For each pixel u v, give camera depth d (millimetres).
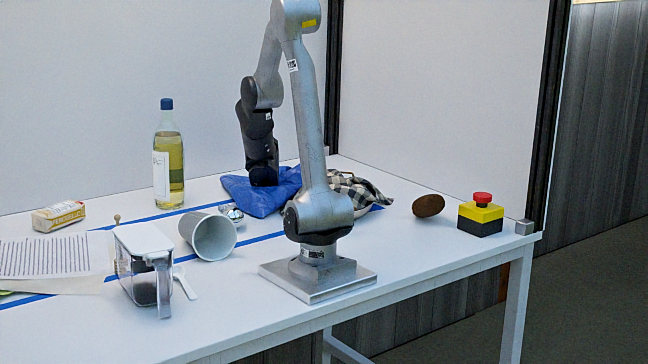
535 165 1660
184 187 1763
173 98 1872
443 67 1847
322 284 1383
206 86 1920
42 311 1300
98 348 1197
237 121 2002
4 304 1318
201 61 1893
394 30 1950
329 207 1383
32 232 1611
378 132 2060
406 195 1896
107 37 1732
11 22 1599
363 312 1433
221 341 1231
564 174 3479
